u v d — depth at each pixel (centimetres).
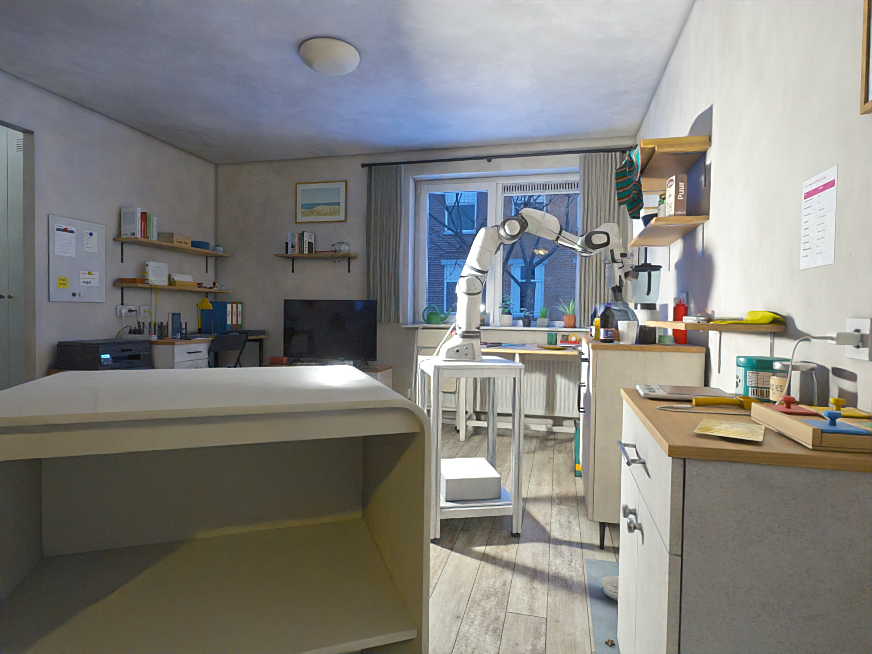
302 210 467.8
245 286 485.9
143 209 407.5
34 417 45.7
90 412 47.3
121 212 383.4
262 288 481.4
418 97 331.4
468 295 219.6
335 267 433.6
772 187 137.5
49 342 334.6
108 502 79.7
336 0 229.4
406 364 447.6
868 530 70.7
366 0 229.1
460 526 227.1
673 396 114.8
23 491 70.9
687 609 76.7
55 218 335.6
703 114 207.0
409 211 443.5
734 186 167.8
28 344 327.4
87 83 318.0
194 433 52.0
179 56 282.4
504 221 221.3
